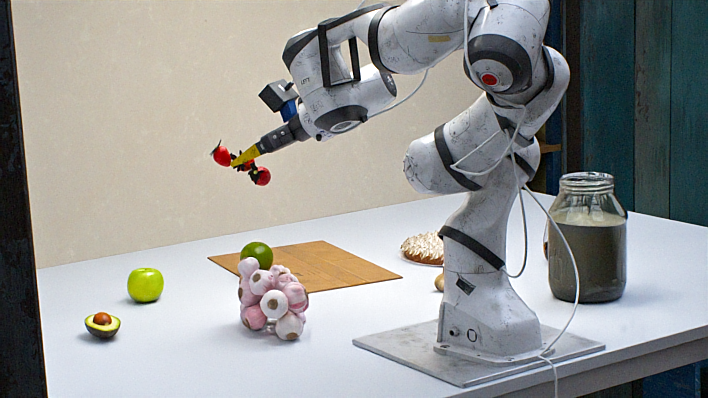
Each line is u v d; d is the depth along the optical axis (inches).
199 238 135.51
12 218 22.64
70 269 126.09
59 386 93.86
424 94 147.52
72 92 125.82
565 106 168.99
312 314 108.09
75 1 124.54
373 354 97.52
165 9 129.49
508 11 82.57
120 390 92.46
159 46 129.78
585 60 165.10
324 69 93.02
